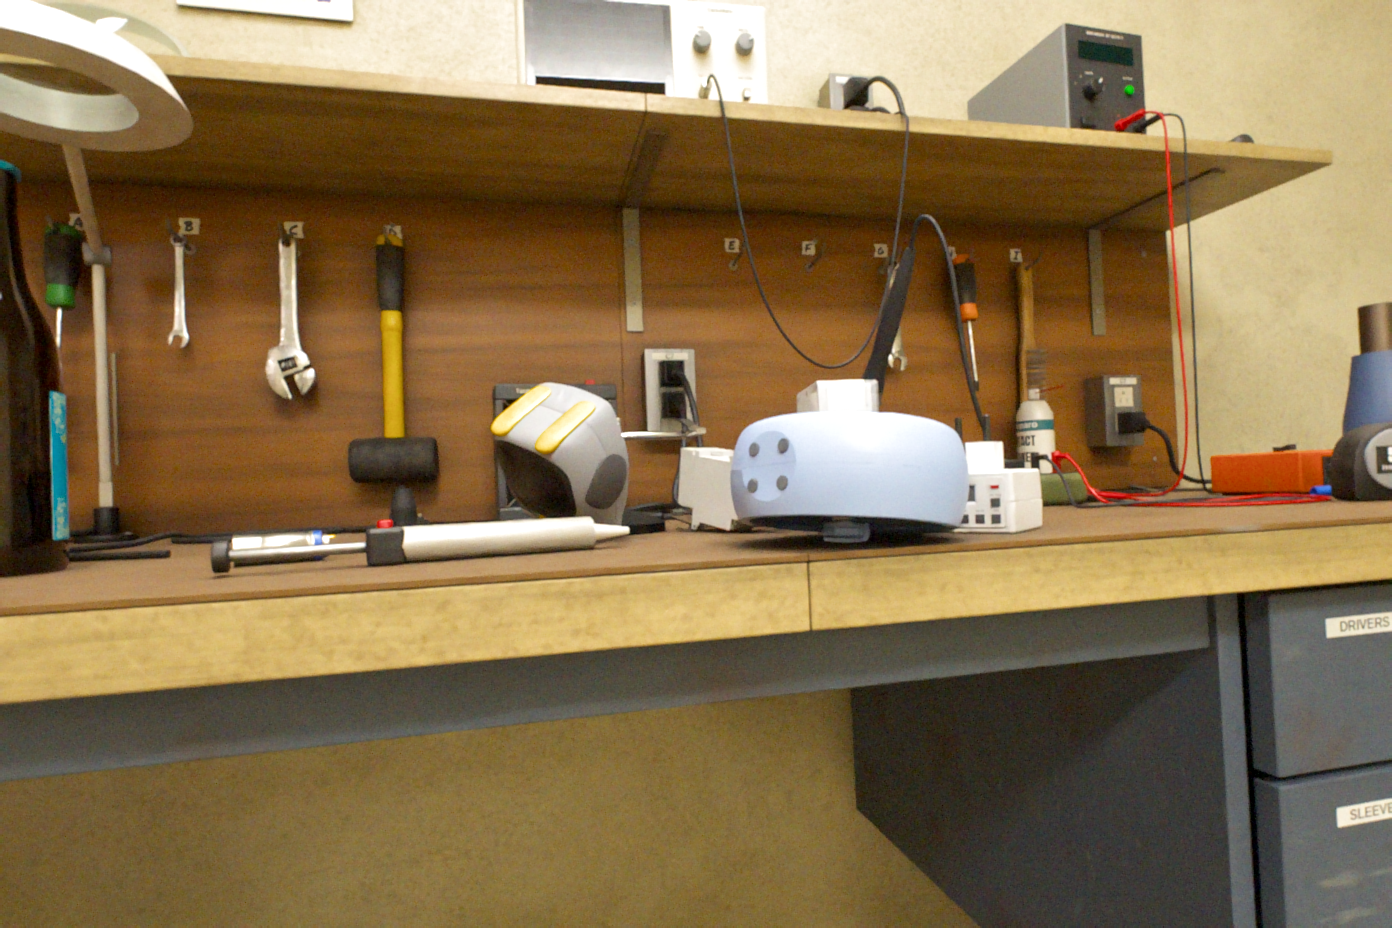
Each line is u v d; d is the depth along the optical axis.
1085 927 0.610
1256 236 1.339
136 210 0.910
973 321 1.172
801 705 1.115
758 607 0.371
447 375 0.988
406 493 0.545
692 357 1.018
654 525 0.600
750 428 0.419
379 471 0.905
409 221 0.983
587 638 0.351
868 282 1.132
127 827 0.912
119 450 0.867
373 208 0.973
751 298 1.089
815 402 0.525
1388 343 0.887
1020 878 0.690
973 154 0.924
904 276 0.651
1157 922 0.539
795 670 0.421
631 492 1.040
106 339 0.851
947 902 1.160
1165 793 0.528
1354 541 0.460
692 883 1.069
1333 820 0.477
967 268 1.119
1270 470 0.805
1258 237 1.340
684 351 1.016
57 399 0.459
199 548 0.648
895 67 1.183
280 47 0.977
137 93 0.521
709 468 0.573
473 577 0.340
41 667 0.301
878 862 1.136
